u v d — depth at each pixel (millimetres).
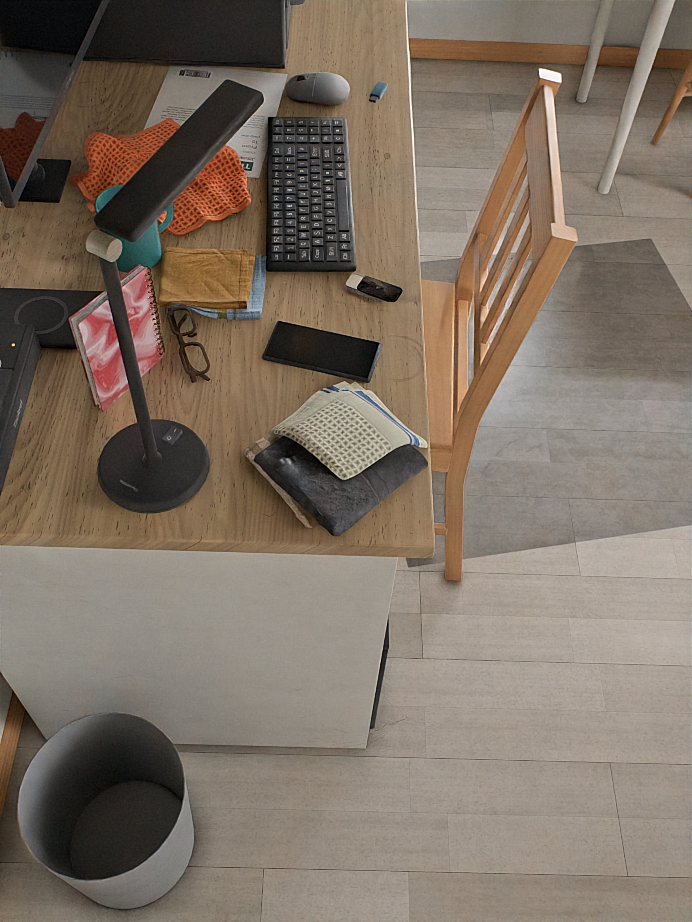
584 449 2094
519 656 1789
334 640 1299
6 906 1498
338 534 1050
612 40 2979
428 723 1704
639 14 2909
